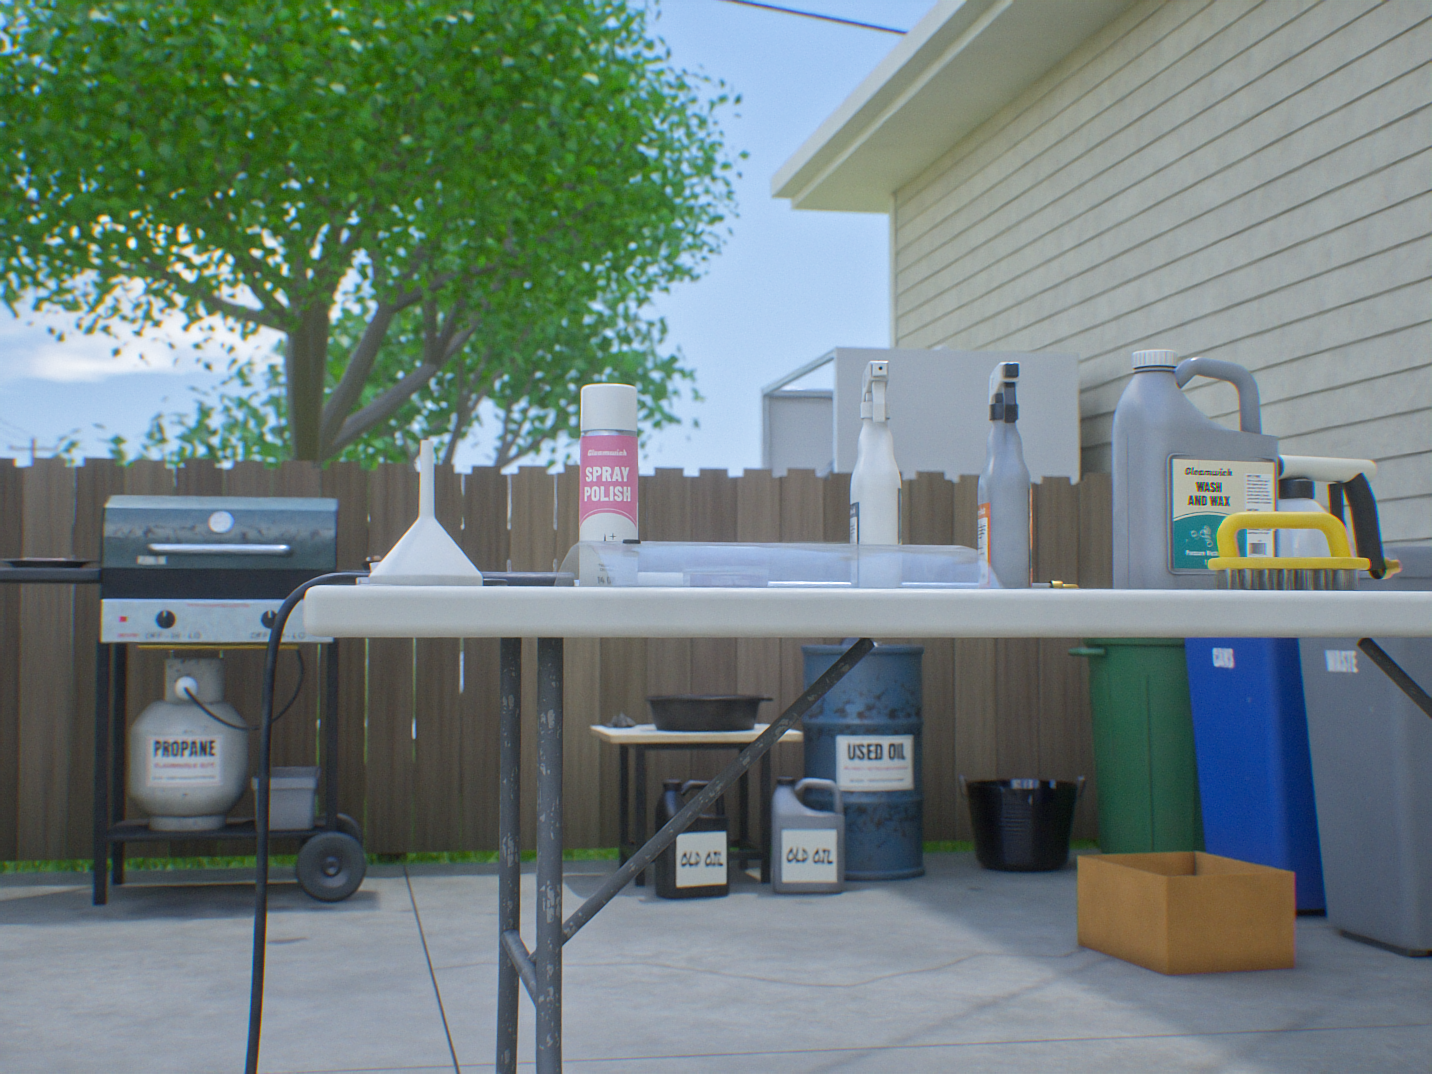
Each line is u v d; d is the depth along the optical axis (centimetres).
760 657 601.8
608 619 170.1
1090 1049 320.5
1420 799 408.2
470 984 379.0
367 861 573.2
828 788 515.3
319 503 511.7
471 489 586.8
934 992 371.1
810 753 547.9
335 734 500.8
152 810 503.0
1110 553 625.9
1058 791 552.4
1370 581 410.8
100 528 565.2
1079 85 742.5
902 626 175.4
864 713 538.7
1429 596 185.9
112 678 564.0
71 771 560.6
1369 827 420.8
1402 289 514.9
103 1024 340.2
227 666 570.4
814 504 607.4
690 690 597.0
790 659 603.6
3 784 556.8
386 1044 323.9
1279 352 581.1
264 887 195.1
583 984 379.1
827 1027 338.2
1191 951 390.7
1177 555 215.4
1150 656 542.2
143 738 501.7
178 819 503.3
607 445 215.0
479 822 582.6
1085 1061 311.6
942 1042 325.9
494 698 585.2
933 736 611.5
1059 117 764.0
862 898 501.6
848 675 539.9
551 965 181.5
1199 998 365.2
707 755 597.1
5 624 558.9
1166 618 180.3
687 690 596.8
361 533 579.8
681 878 499.0
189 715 502.6
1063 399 699.7
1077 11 702.7
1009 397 219.1
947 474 689.4
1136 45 689.0
